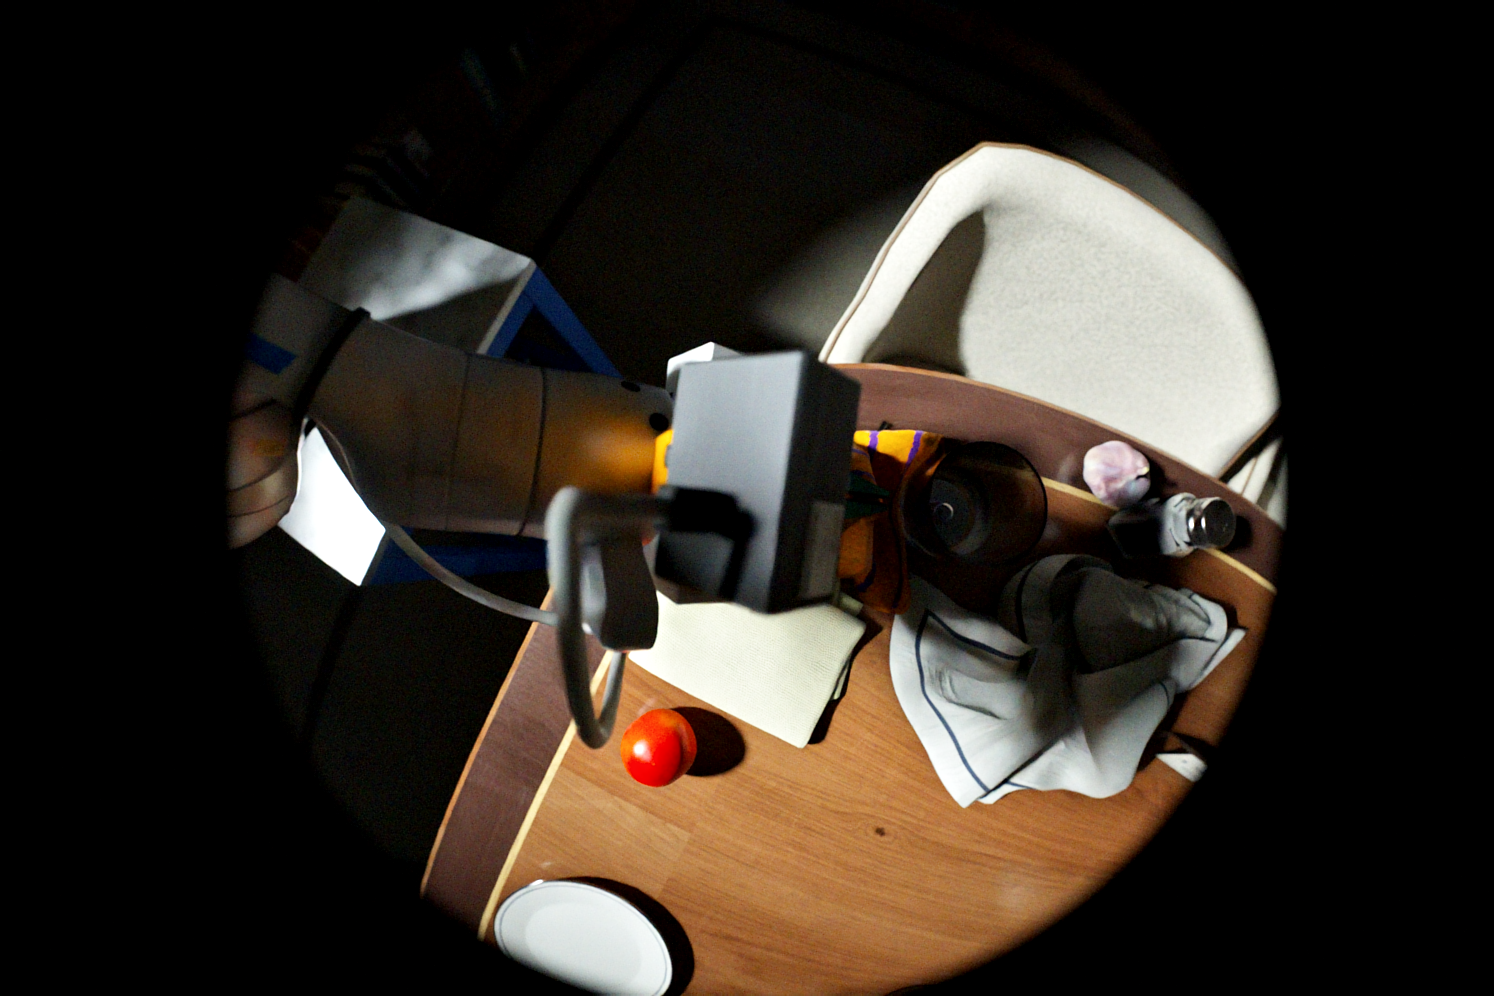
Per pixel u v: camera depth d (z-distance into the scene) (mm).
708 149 1276
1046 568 348
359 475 135
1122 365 507
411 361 140
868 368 406
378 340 137
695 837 355
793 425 110
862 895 348
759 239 1236
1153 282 393
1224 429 435
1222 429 438
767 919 345
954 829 355
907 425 399
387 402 130
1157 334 442
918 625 361
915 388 404
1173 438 509
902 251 458
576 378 177
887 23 1309
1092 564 370
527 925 335
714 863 352
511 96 1166
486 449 148
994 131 1294
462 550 689
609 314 1207
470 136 1108
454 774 1052
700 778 361
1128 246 379
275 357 107
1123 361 501
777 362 114
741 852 353
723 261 1227
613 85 1313
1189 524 302
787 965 338
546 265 1227
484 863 349
